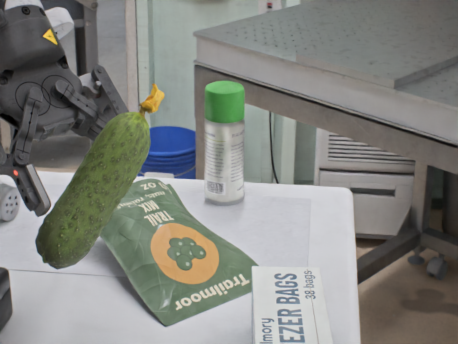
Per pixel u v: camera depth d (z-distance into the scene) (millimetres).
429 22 1778
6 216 1071
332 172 2563
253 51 1586
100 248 1021
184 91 2931
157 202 1007
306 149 2958
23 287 943
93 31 2955
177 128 2846
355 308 918
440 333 2242
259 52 1576
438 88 1398
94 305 912
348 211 1119
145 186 1037
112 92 813
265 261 997
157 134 2850
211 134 1097
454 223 2648
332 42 1586
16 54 754
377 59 1493
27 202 738
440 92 1380
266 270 845
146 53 2806
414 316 2312
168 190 1049
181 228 980
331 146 2528
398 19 1800
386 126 1426
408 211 2491
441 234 2477
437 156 1371
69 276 964
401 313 2325
